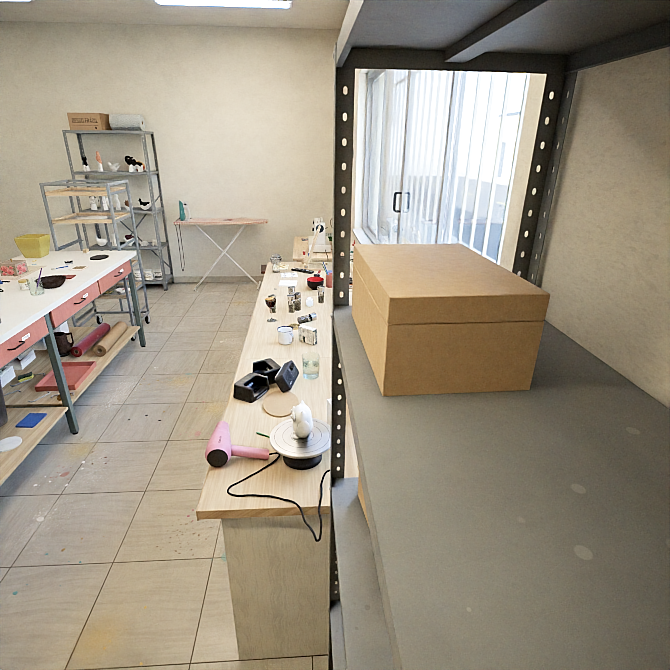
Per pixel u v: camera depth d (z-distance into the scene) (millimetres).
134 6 4212
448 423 506
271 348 2310
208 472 1429
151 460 2615
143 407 3141
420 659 271
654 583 321
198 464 2587
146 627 1706
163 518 2209
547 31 586
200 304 5189
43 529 2134
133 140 5277
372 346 620
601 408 539
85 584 1869
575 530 365
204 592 1844
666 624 293
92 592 1836
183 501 2317
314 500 1321
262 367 2028
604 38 617
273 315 2760
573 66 715
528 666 268
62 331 3727
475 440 477
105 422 2966
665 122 553
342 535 899
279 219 5770
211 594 1837
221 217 5709
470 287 544
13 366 3170
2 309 2409
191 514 2236
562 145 753
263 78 5112
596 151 686
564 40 633
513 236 964
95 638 1664
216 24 4821
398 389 557
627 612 300
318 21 4666
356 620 737
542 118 765
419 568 331
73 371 3165
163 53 4944
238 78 5094
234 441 1580
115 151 5311
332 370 899
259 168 5502
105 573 1919
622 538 358
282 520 1340
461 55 662
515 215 953
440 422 508
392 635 298
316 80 5157
